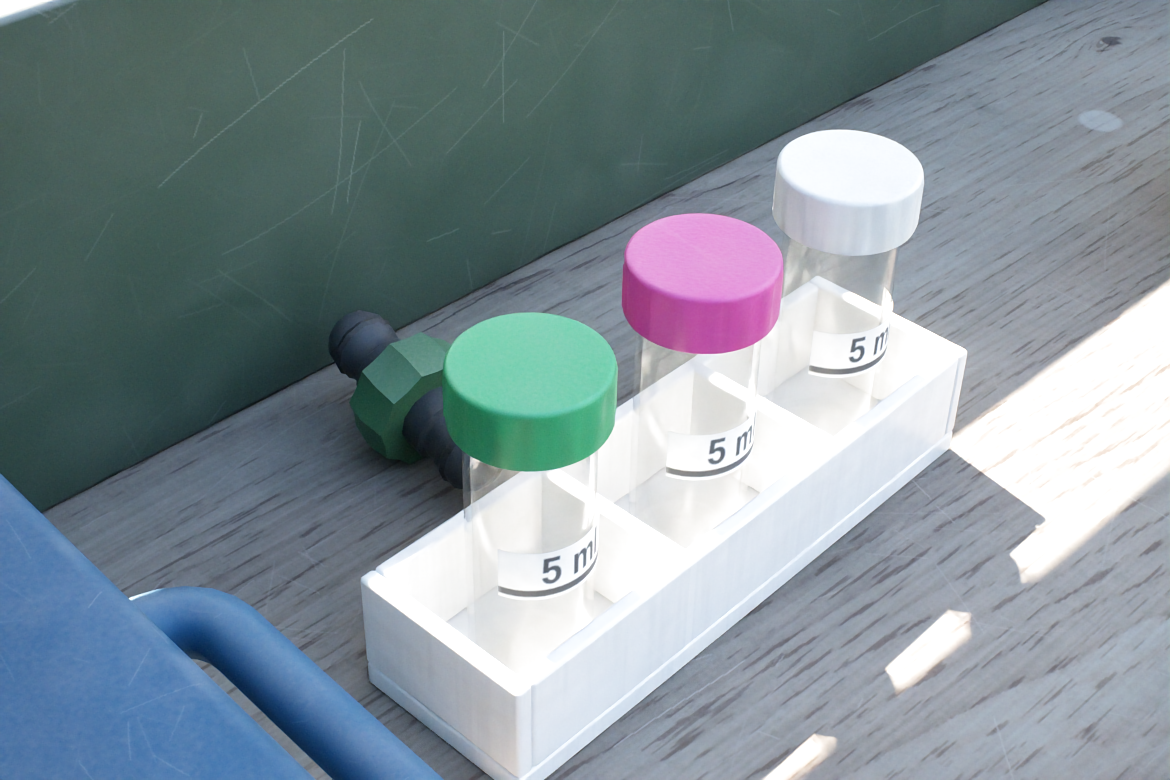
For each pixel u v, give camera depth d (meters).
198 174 0.388
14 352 0.375
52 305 0.376
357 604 0.381
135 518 0.401
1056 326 0.469
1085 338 0.465
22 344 0.375
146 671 0.219
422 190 0.442
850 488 0.392
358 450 0.422
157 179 0.381
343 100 0.409
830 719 0.358
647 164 0.503
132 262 0.386
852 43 0.550
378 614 0.346
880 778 0.346
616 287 0.479
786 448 0.390
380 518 0.403
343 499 0.408
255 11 0.379
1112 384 0.449
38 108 0.351
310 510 0.405
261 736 0.212
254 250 0.411
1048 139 0.549
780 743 0.352
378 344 0.416
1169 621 0.382
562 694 0.333
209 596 0.290
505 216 0.470
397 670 0.351
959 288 0.482
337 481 0.413
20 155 0.353
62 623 0.225
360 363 0.416
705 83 0.505
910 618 0.381
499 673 0.325
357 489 0.411
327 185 0.418
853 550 0.398
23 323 0.373
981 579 0.391
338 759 0.266
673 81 0.494
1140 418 0.438
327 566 0.390
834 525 0.396
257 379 0.431
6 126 0.348
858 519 0.403
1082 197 0.522
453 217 0.455
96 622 0.226
